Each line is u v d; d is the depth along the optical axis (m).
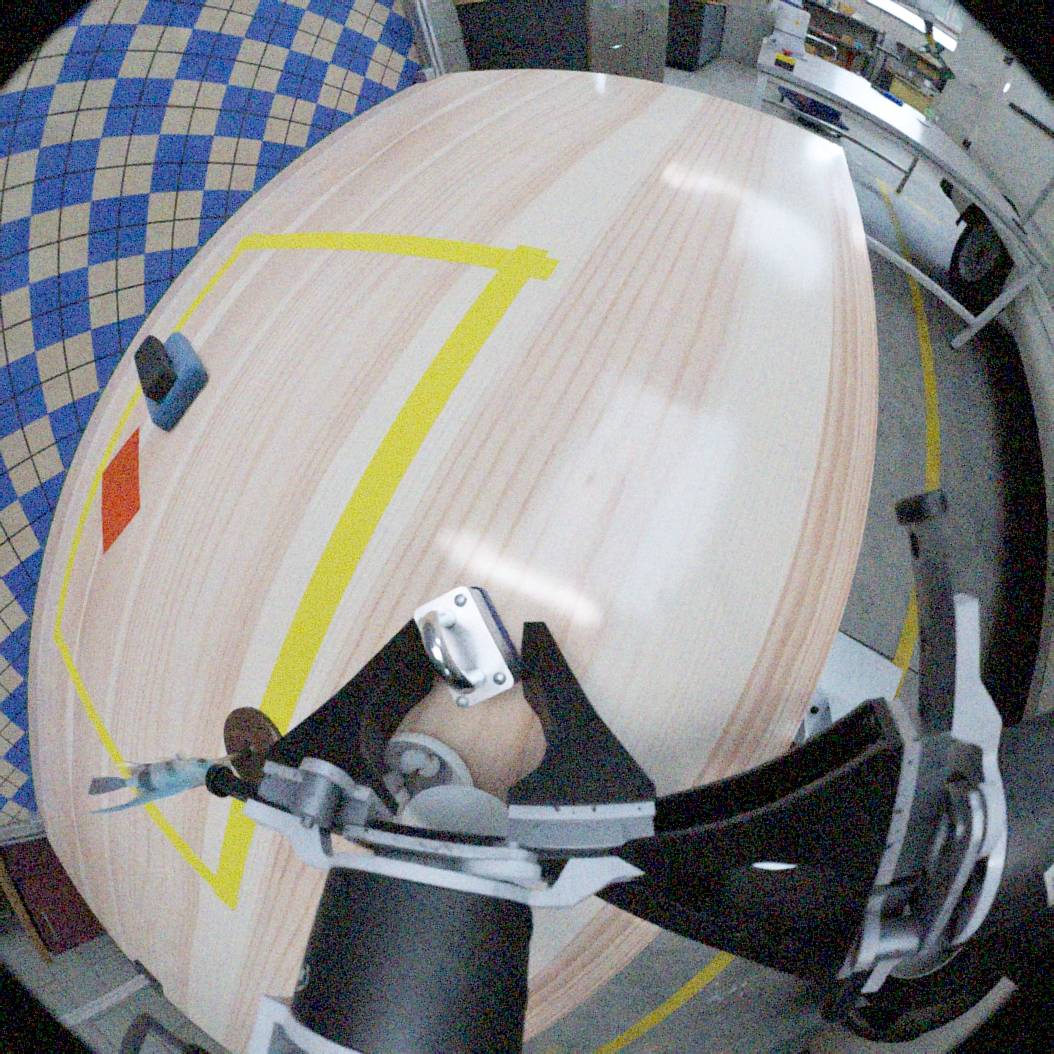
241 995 0.114
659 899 0.068
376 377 0.219
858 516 0.168
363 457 0.207
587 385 0.201
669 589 0.174
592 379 0.202
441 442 0.203
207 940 0.135
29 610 0.234
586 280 0.219
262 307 0.257
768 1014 0.420
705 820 0.083
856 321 0.193
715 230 0.222
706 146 0.257
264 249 0.285
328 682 0.182
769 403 0.188
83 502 0.252
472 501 0.194
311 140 0.349
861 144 1.055
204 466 0.225
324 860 0.074
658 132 0.268
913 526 0.052
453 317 0.223
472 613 0.148
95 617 0.216
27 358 0.161
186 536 0.215
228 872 0.156
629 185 0.243
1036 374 0.454
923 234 1.067
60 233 0.124
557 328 0.212
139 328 0.303
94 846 0.160
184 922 0.139
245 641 0.192
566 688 0.125
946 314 0.940
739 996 0.497
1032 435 0.747
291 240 0.279
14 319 0.121
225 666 0.190
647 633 0.171
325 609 0.190
